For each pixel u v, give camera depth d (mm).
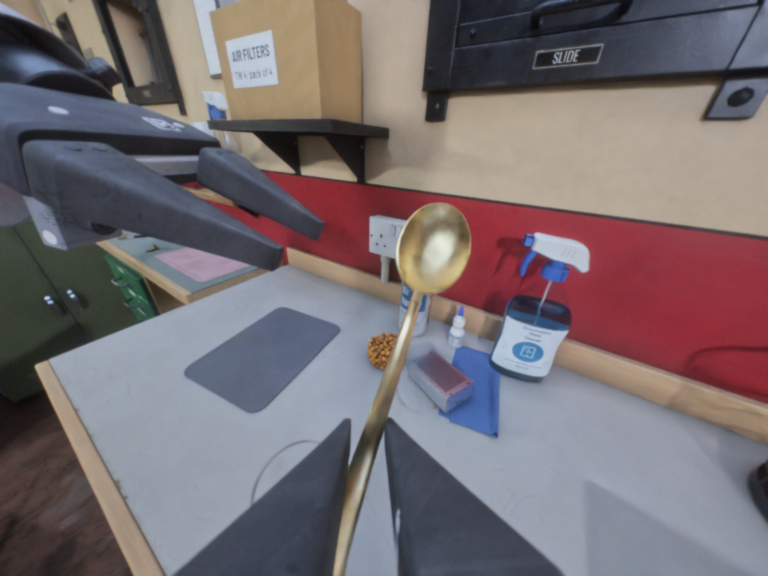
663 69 284
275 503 62
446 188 487
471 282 534
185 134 158
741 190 303
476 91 405
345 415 378
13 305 1149
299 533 53
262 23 405
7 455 1082
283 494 66
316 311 610
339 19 394
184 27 704
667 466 335
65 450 1109
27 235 1129
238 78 475
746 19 247
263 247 122
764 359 346
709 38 261
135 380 415
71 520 910
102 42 975
